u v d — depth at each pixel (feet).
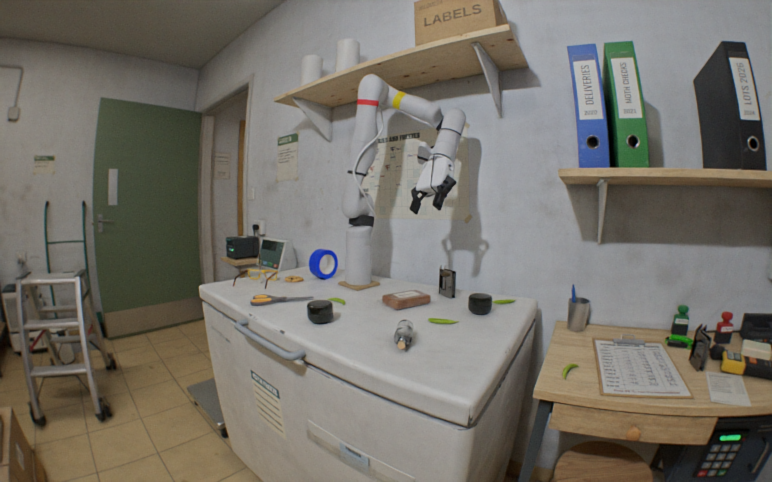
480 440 1.549
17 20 3.049
